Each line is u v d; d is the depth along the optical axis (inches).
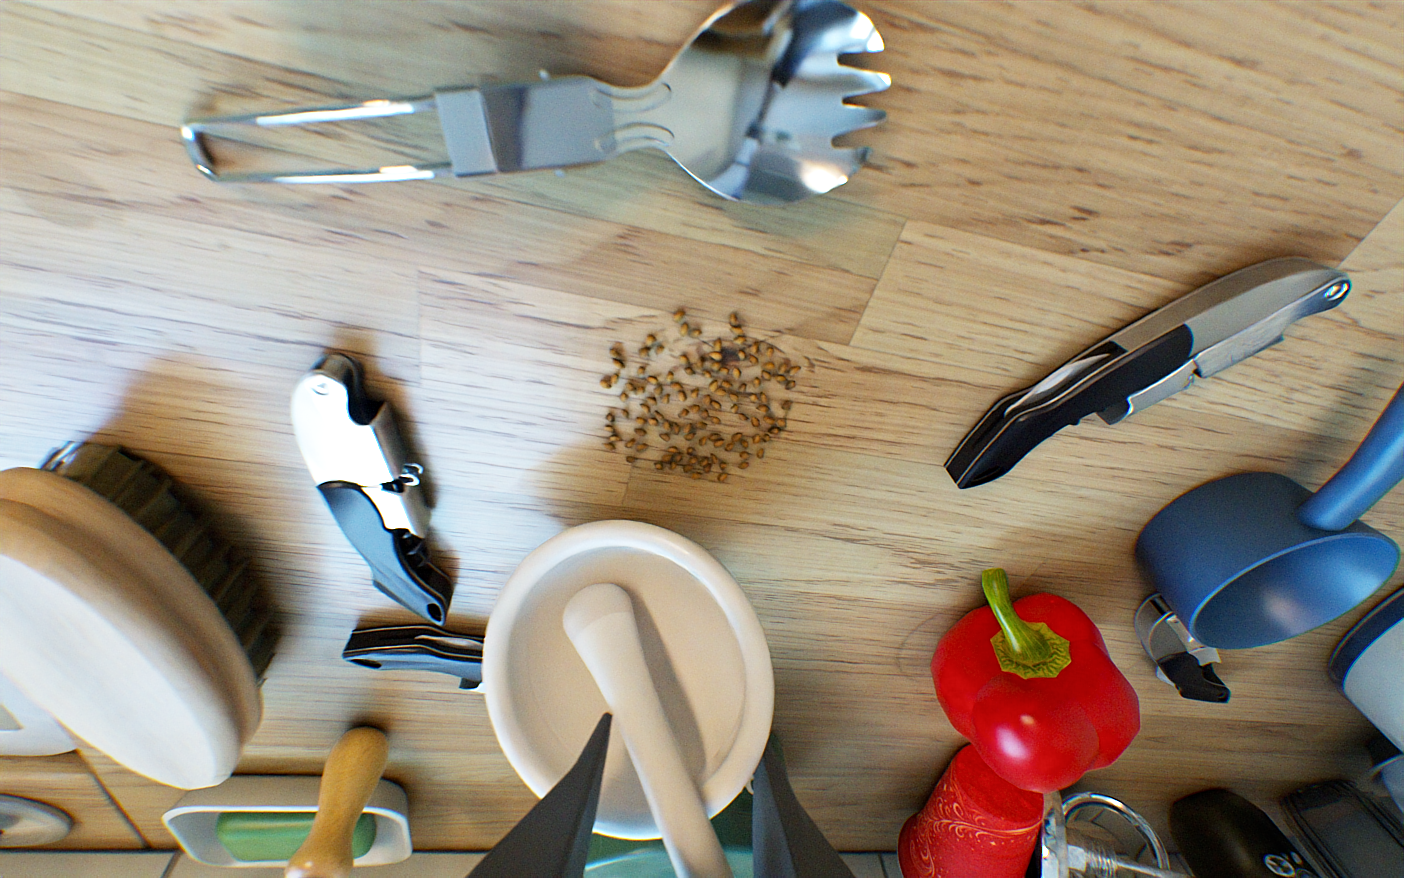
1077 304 7.23
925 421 8.20
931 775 15.68
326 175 5.11
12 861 14.16
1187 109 5.95
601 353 7.18
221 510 8.28
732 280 6.72
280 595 9.46
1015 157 6.11
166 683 7.51
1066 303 7.21
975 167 6.15
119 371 6.87
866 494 9.00
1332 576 9.35
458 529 8.84
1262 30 5.56
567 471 8.29
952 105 5.77
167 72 5.16
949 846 14.07
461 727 12.41
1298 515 8.33
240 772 12.92
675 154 5.59
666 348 7.20
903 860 15.79
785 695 12.55
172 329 6.61
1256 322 6.96
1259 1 5.42
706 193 6.11
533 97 5.01
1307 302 6.79
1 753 12.49
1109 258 6.89
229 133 5.48
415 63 5.25
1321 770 17.49
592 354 7.18
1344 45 5.69
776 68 5.42
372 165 5.73
